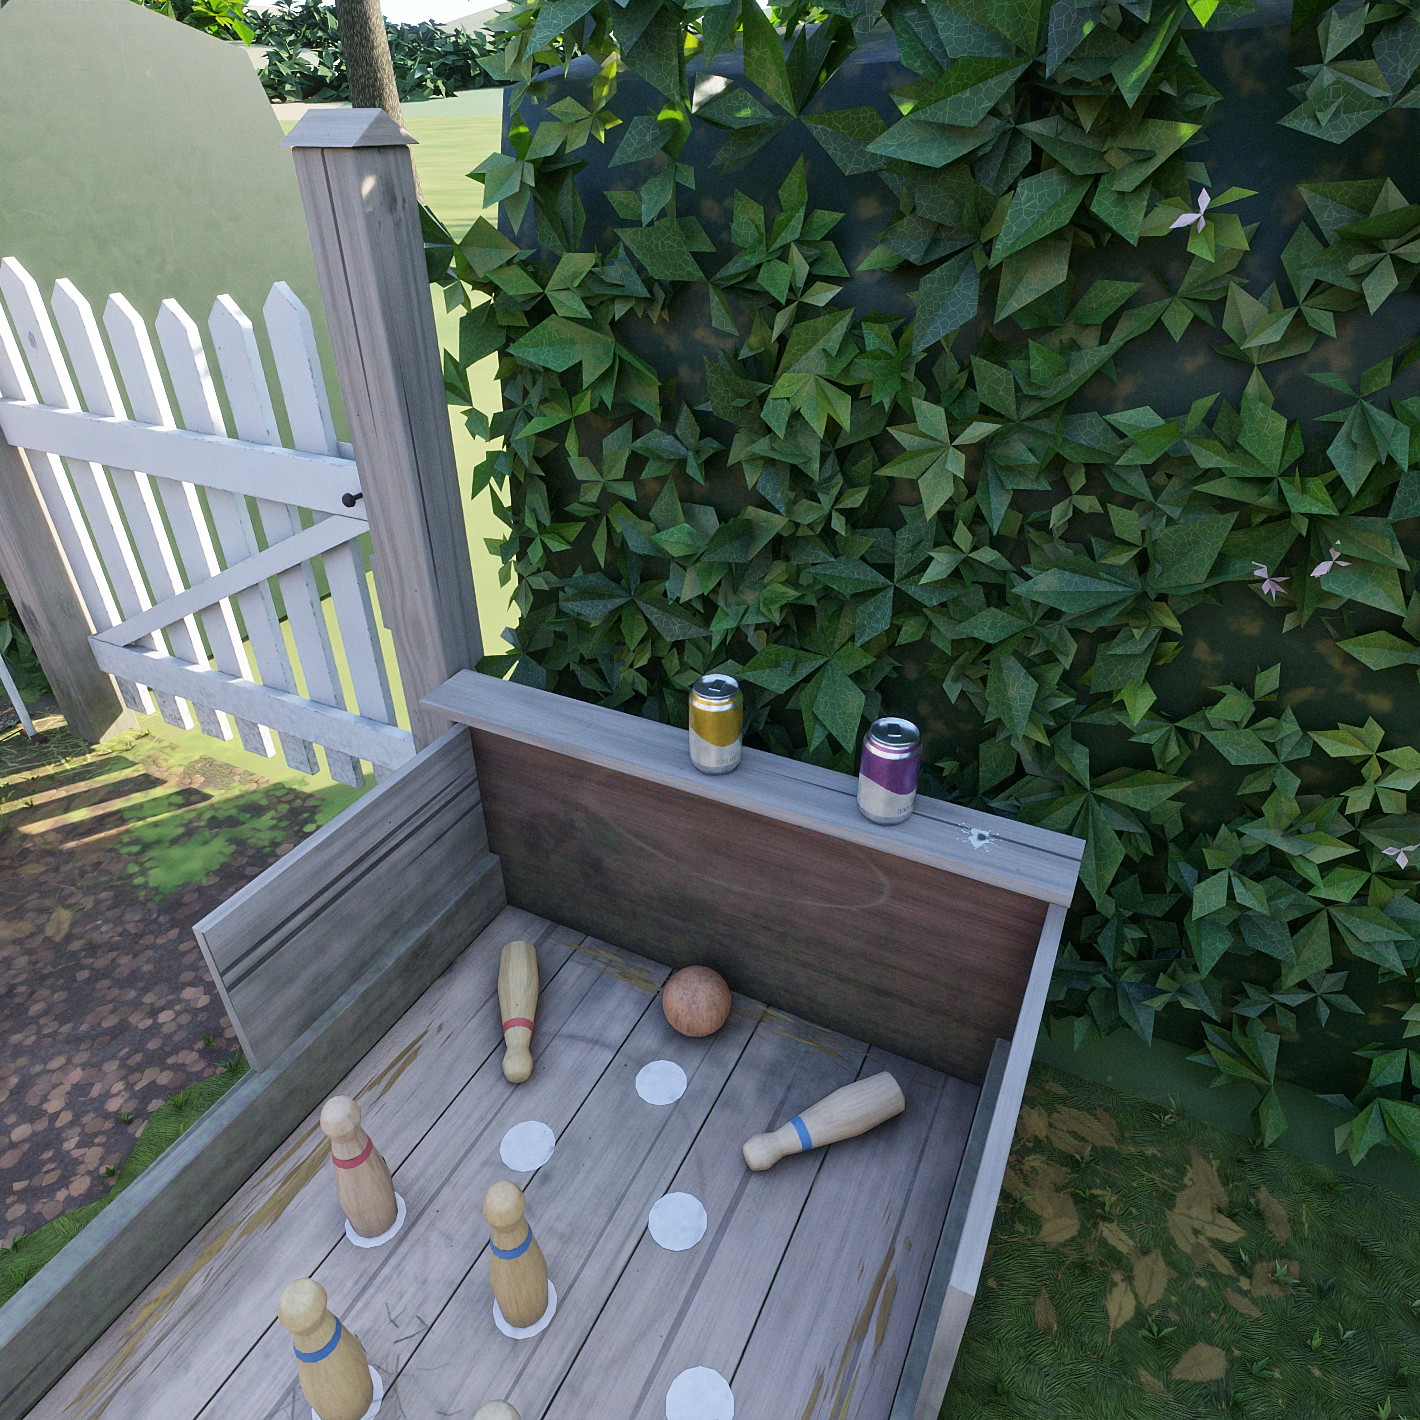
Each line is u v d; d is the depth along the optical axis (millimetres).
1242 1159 1188
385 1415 965
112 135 1843
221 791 1859
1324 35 720
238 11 2041
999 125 843
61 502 1743
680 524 1198
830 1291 1065
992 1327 1036
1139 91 726
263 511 1496
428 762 1336
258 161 2129
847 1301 1056
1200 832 1142
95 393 1541
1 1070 1319
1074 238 875
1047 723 1099
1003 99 838
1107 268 923
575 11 910
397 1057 1328
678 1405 971
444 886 1445
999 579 1085
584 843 1416
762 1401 974
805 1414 963
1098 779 1145
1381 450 817
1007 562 1055
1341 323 846
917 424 993
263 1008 1161
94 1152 1214
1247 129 852
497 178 1041
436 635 1344
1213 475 901
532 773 1390
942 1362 793
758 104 924
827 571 1105
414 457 1214
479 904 1511
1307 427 891
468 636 1405
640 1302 1056
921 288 903
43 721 2075
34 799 1838
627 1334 1028
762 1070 1310
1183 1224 1130
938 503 1018
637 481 1251
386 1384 989
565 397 1186
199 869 1666
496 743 1394
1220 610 1005
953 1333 764
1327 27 721
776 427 1043
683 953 1439
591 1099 1273
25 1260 1100
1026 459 972
